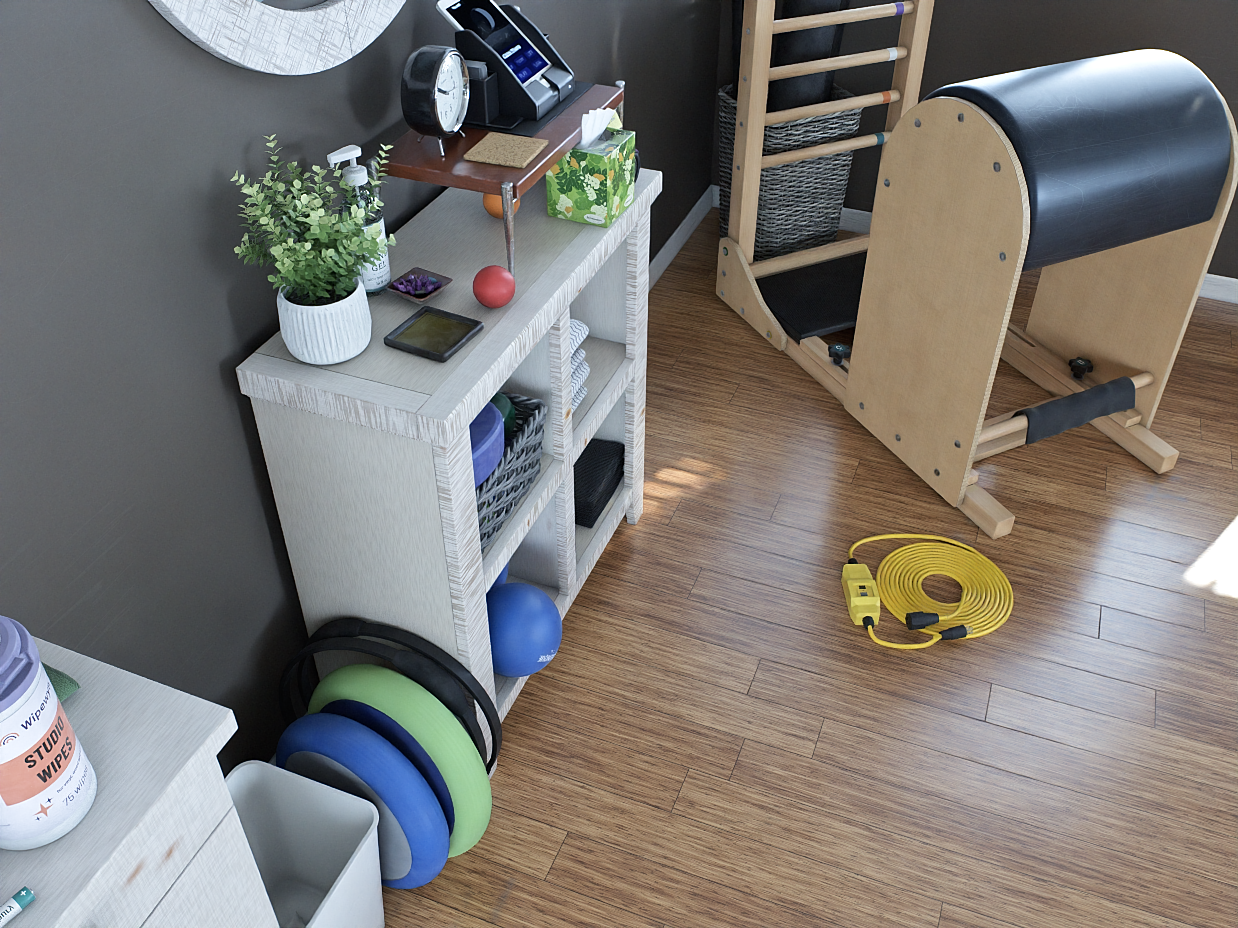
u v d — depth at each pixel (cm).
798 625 227.8
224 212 148.0
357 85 169.8
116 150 127.5
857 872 184.2
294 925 173.1
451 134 170.4
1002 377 298.5
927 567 240.3
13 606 128.9
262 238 157.0
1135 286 263.6
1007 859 186.0
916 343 249.9
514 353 159.6
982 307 227.0
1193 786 197.3
